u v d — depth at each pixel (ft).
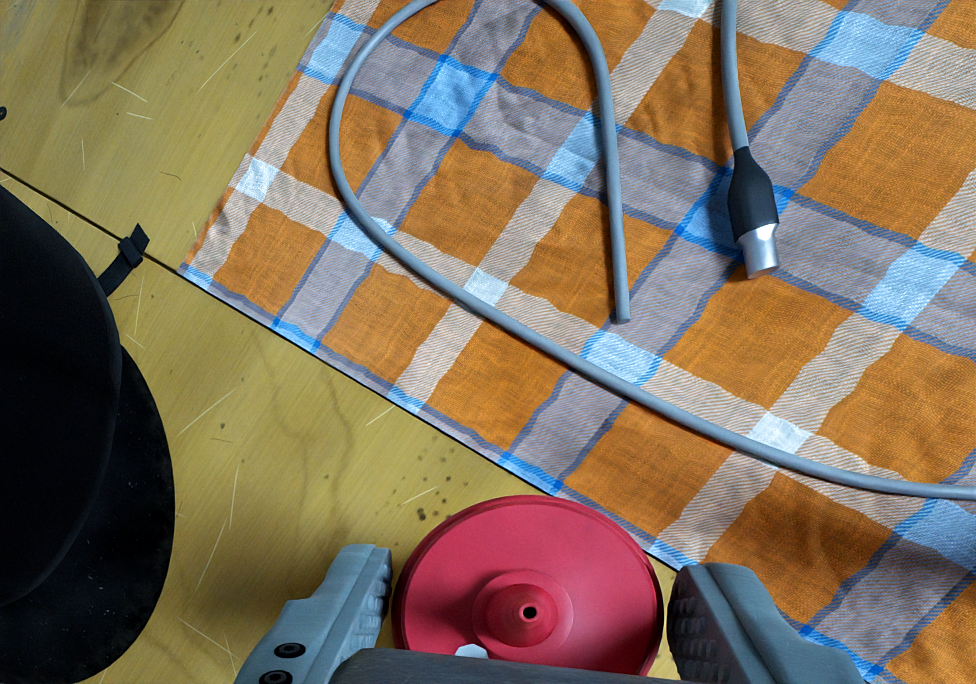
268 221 1.070
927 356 0.766
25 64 1.254
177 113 1.133
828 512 0.802
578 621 0.419
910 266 0.770
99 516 1.094
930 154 0.761
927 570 0.768
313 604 0.415
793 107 0.808
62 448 0.995
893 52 0.770
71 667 1.203
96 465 1.063
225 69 1.098
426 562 0.454
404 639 0.463
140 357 1.170
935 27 0.756
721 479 0.842
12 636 1.188
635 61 0.870
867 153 0.782
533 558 0.428
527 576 0.419
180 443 1.143
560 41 0.905
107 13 1.183
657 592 0.445
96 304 1.078
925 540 0.768
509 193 0.933
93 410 1.037
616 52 0.879
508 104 0.931
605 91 0.872
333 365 1.034
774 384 0.821
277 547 1.079
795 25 0.805
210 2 1.106
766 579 0.826
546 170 0.914
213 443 1.119
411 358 0.988
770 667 0.314
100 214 1.196
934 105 0.758
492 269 0.943
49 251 1.020
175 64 1.133
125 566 1.120
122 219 1.179
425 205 0.977
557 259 0.911
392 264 0.996
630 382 0.877
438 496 0.981
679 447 0.859
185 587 1.145
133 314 1.174
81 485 1.049
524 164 0.925
